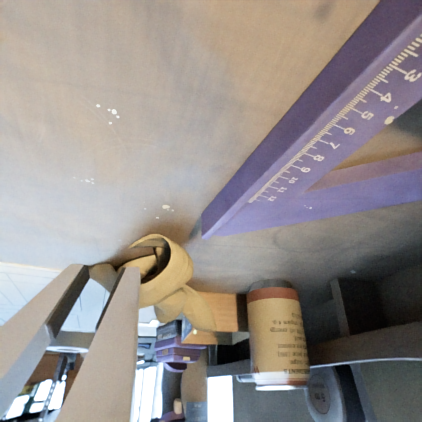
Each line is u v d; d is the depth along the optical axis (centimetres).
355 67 10.3
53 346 91.6
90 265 31.5
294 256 29.1
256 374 30.6
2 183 19.0
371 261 30.2
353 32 10.8
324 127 12.7
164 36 11.0
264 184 15.4
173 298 28.6
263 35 10.9
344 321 31.8
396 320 31.8
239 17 10.4
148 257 27.7
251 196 16.3
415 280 30.4
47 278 35.1
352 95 10.6
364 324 31.9
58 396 1099.5
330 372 33.0
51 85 12.8
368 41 10.0
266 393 55.6
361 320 32.1
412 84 10.9
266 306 33.0
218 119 14.4
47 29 10.8
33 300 10.0
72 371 263.0
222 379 179.8
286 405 48.7
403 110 11.9
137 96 13.3
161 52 11.5
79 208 21.6
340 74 10.9
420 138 15.3
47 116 14.3
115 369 7.9
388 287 33.4
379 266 31.4
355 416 31.0
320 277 34.5
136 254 28.9
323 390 33.6
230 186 18.1
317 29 10.7
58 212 22.1
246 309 39.6
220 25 10.6
